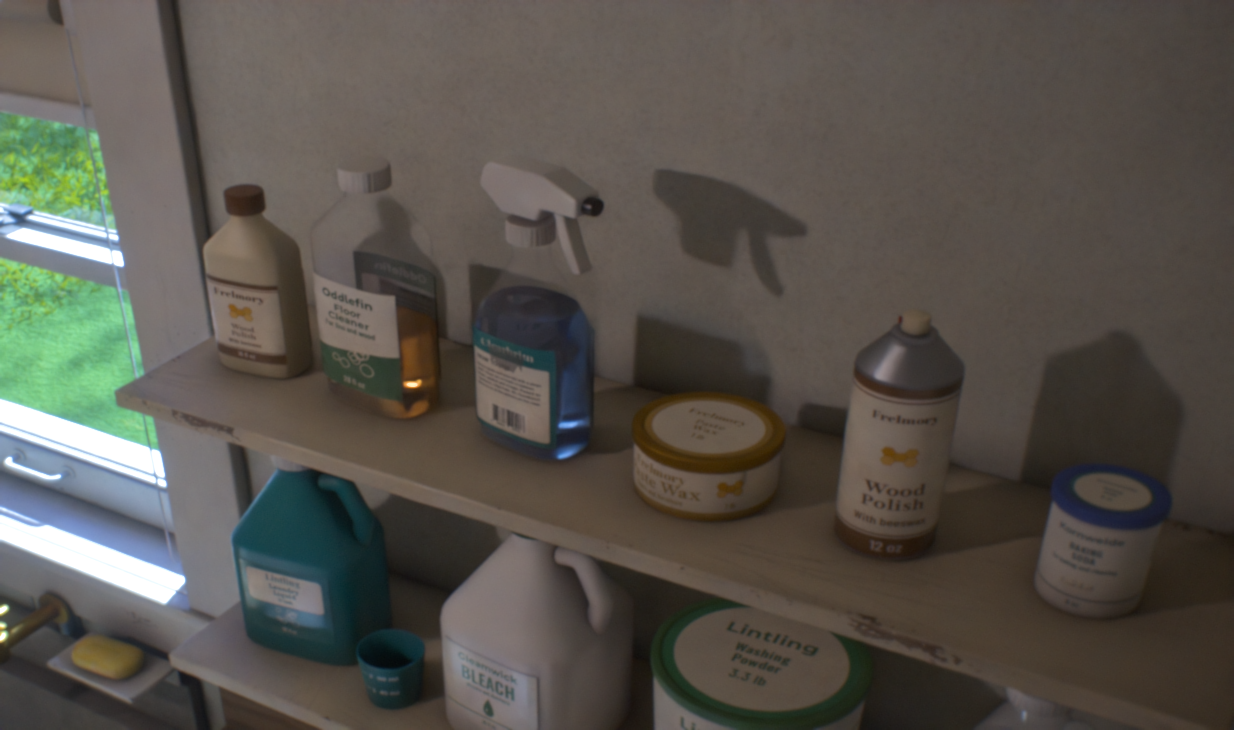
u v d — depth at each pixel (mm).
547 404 1086
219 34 1280
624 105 1098
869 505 973
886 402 926
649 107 1088
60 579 1878
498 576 1207
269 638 1406
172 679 1836
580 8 1077
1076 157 939
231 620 1463
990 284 1014
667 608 1342
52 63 1459
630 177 1128
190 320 1469
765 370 1151
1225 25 855
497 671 1214
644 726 1306
